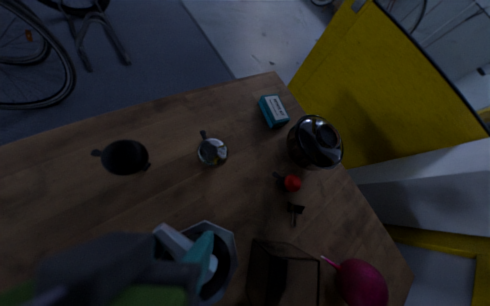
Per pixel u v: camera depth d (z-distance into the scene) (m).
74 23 1.053
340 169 0.331
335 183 0.312
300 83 0.858
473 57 1.772
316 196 0.286
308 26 2.245
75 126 0.198
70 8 1.009
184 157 0.232
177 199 0.210
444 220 0.385
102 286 0.051
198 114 0.264
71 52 0.976
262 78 0.348
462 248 0.341
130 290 0.061
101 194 0.183
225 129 0.271
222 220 0.219
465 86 1.452
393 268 0.289
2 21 0.888
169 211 0.202
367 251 0.282
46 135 0.183
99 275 0.050
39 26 0.582
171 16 1.390
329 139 0.226
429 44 2.008
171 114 0.248
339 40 0.593
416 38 2.152
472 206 0.322
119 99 0.980
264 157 0.277
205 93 0.283
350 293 0.193
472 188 0.310
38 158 0.173
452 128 0.472
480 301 0.246
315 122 0.234
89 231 0.168
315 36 2.199
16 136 0.738
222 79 1.319
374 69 0.559
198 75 1.251
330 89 0.742
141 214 0.190
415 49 0.443
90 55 1.013
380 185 0.504
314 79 0.778
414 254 0.421
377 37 0.498
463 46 1.802
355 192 0.323
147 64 1.134
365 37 0.524
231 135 0.271
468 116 0.427
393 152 0.672
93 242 0.067
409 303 0.329
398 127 0.603
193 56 1.304
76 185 0.178
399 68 0.500
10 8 0.499
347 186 0.321
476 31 1.647
